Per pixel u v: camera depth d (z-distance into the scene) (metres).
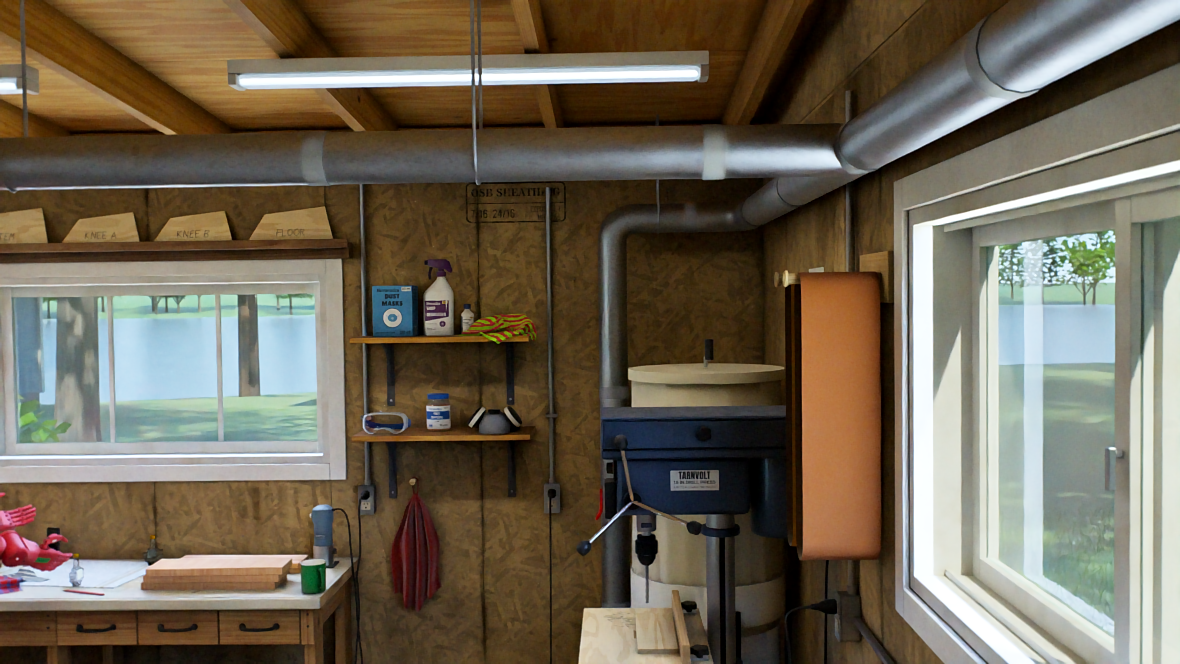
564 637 4.018
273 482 4.027
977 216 1.759
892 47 2.104
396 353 3.999
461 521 4.013
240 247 3.919
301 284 4.091
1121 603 1.320
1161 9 0.878
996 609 1.734
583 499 3.999
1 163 2.046
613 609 3.028
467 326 3.866
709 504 2.709
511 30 2.948
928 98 1.419
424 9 2.778
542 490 4.002
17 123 3.673
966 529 1.991
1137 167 1.127
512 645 4.024
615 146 2.016
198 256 3.987
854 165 1.952
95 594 3.545
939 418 1.986
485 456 4.003
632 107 3.769
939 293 1.978
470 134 2.035
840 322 2.113
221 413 4.121
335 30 2.932
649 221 3.714
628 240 3.964
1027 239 1.707
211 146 2.038
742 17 2.864
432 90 3.528
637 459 2.714
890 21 2.118
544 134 2.030
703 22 2.900
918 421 1.987
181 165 2.040
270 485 4.027
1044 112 1.368
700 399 3.084
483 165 2.029
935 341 1.981
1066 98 1.301
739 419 2.652
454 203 3.976
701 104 3.739
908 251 2.009
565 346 3.982
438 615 4.027
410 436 3.756
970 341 1.980
